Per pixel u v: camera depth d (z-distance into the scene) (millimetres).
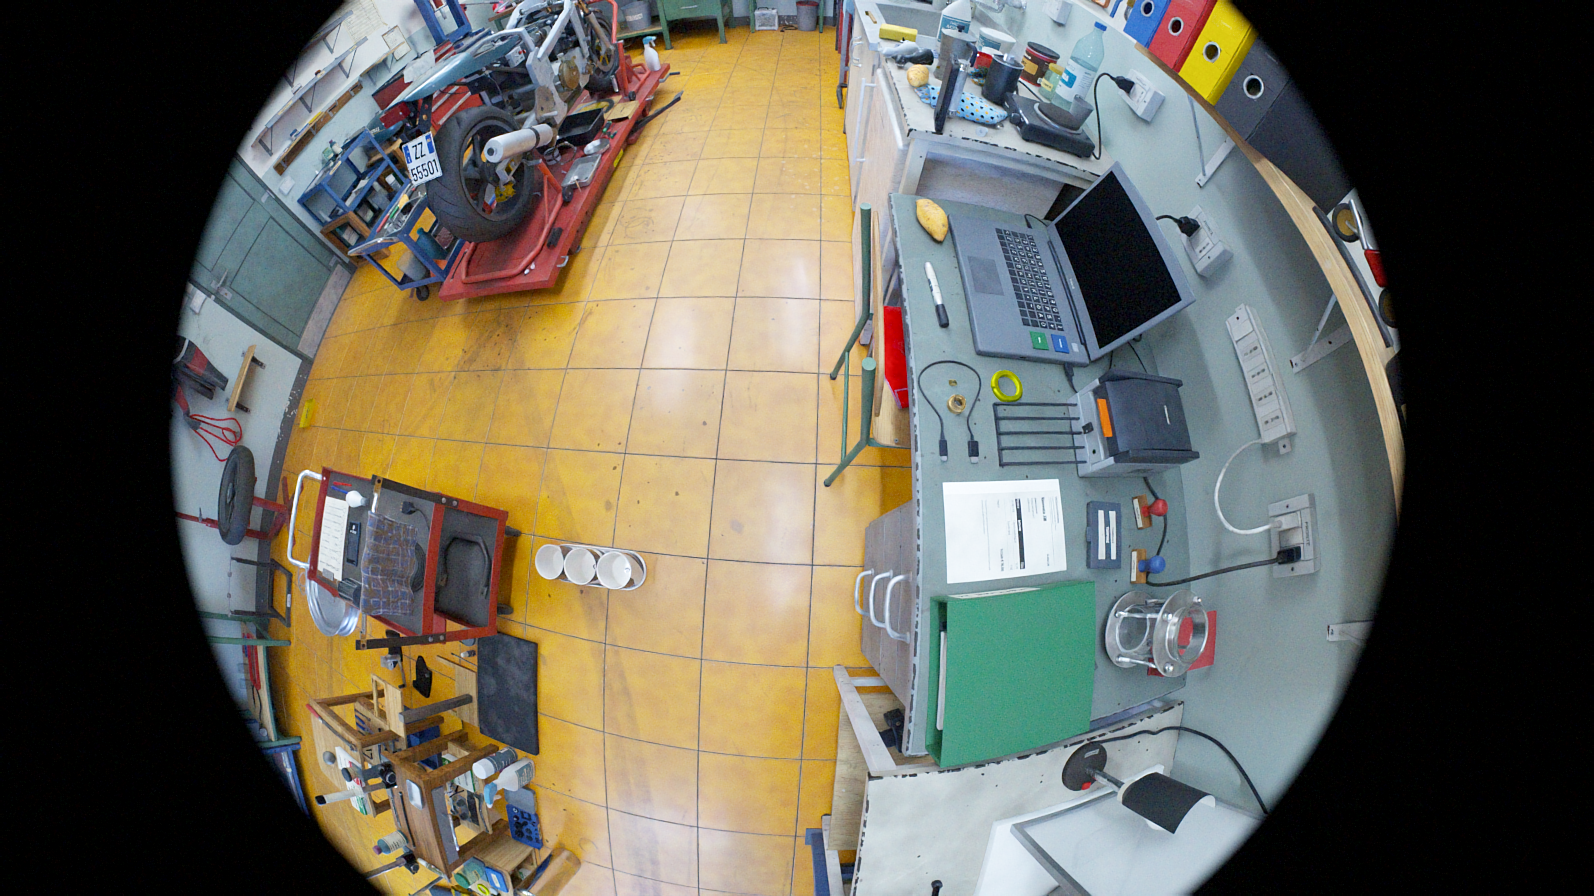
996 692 409
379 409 1456
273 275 1105
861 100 971
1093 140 686
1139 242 480
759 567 1245
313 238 1369
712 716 1085
